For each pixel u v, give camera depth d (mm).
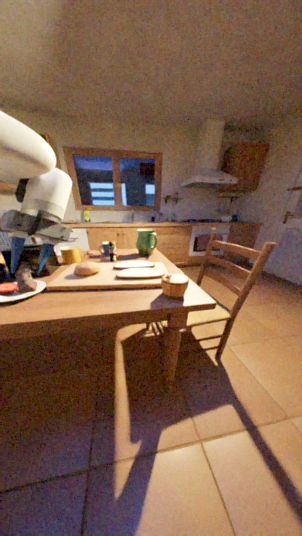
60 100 1607
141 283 499
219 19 936
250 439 598
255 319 1283
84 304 413
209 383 795
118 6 878
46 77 1337
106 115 1850
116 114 1831
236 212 2769
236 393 751
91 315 370
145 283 500
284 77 1331
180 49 1107
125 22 952
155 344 1032
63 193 336
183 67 1243
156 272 558
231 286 789
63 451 566
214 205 2641
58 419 655
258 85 1415
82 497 475
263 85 1414
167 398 730
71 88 1453
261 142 2210
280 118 1900
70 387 775
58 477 512
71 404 706
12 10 897
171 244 2211
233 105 1675
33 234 316
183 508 457
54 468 529
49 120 1832
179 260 2358
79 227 1909
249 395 743
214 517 444
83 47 1095
